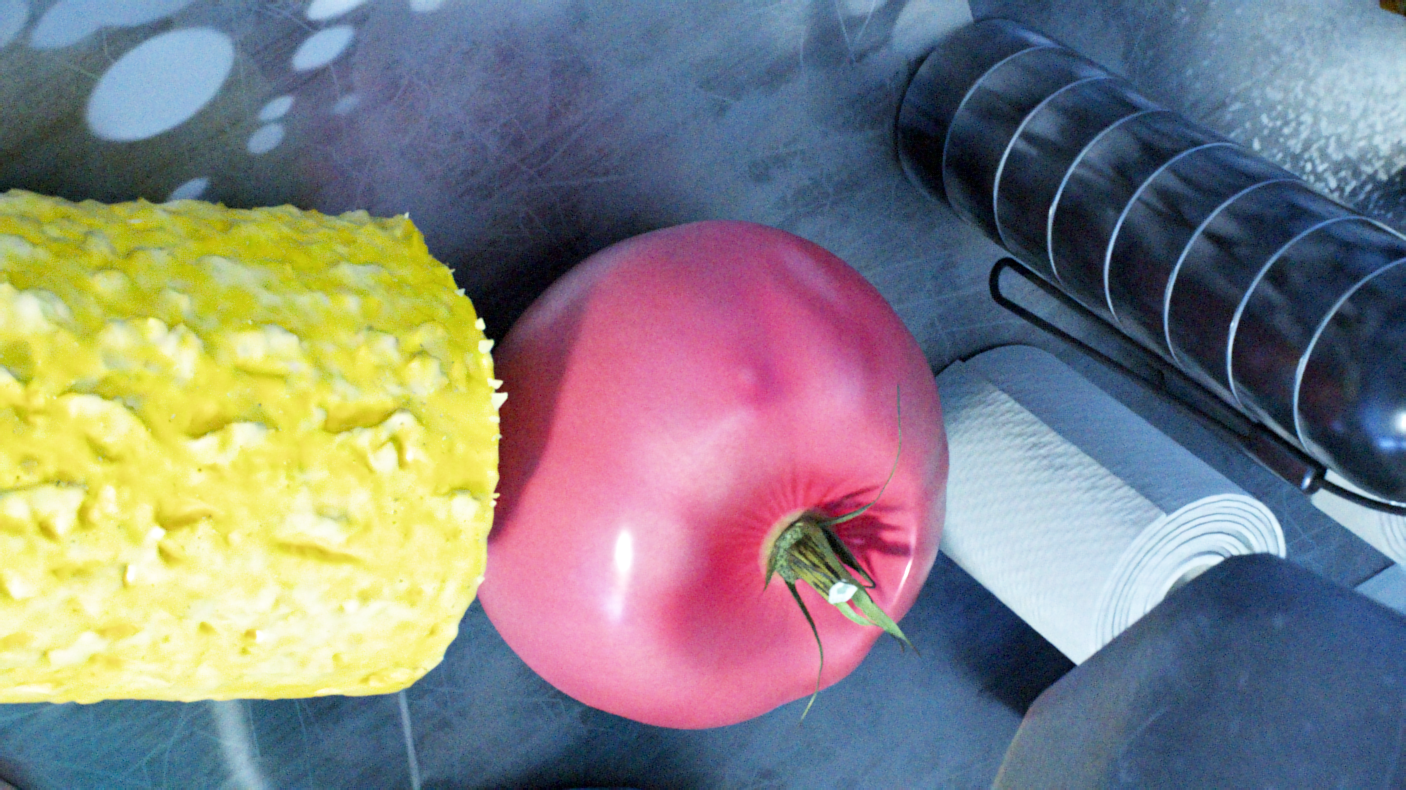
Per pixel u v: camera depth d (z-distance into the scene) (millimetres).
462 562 472
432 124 531
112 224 458
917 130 581
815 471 515
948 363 625
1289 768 90
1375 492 492
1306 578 94
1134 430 599
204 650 459
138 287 448
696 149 565
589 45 541
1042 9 594
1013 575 596
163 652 456
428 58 525
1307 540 715
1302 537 714
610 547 498
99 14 487
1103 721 97
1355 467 488
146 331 443
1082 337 643
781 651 529
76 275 443
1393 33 650
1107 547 573
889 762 673
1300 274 496
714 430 495
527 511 505
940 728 677
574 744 619
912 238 604
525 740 611
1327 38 640
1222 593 93
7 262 439
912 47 581
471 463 469
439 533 468
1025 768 106
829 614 533
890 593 530
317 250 473
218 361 447
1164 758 91
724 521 508
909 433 514
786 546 523
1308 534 714
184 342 445
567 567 503
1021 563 592
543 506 503
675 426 494
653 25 547
